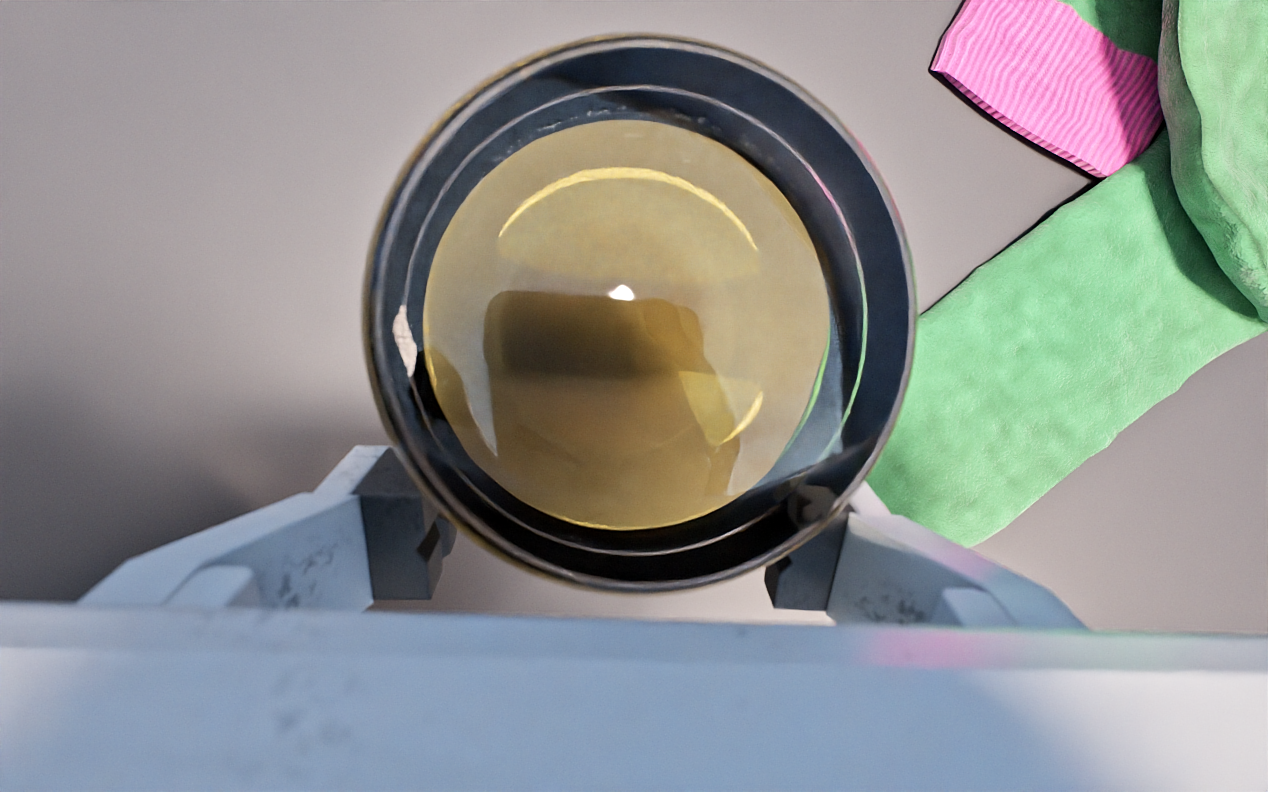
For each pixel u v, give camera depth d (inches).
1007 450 7.02
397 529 3.23
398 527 3.23
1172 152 6.34
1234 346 7.22
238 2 6.12
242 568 2.46
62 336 6.33
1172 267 6.92
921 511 7.00
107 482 6.52
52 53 6.04
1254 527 7.68
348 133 6.33
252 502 6.67
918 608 2.98
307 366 6.56
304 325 6.51
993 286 6.80
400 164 6.41
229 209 6.32
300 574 2.91
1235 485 7.59
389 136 6.37
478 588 6.97
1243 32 5.93
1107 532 7.52
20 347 6.31
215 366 6.48
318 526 2.94
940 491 6.99
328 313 6.51
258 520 2.82
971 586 2.72
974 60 6.50
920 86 6.75
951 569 2.80
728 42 6.53
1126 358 6.96
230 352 6.48
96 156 6.17
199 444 6.56
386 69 6.29
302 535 2.87
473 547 6.92
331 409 6.63
